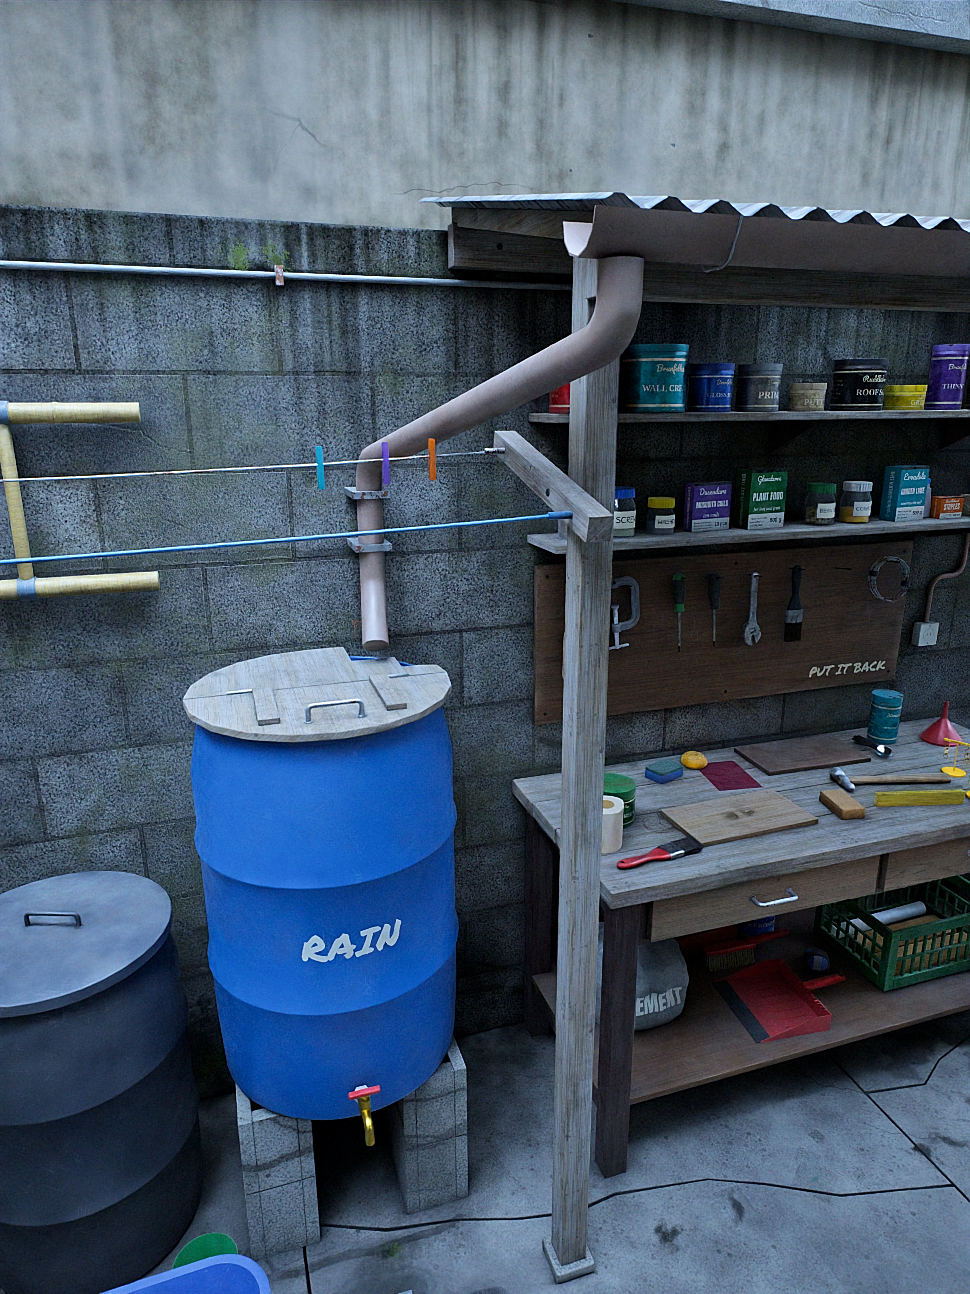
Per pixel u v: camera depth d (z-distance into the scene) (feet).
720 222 3.439
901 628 8.609
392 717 5.170
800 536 7.166
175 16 5.758
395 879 5.384
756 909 6.416
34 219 5.407
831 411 6.952
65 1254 5.609
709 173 7.219
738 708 8.227
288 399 6.175
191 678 6.492
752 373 6.836
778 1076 7.730
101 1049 5.366
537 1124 7.228
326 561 6.579
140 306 5.722
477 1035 8.246
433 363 6.433
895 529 7.465
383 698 5.380
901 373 7.787
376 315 6.212
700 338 7.068
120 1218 5.717
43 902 6.055
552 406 6.471
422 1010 5.831
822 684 8.394
